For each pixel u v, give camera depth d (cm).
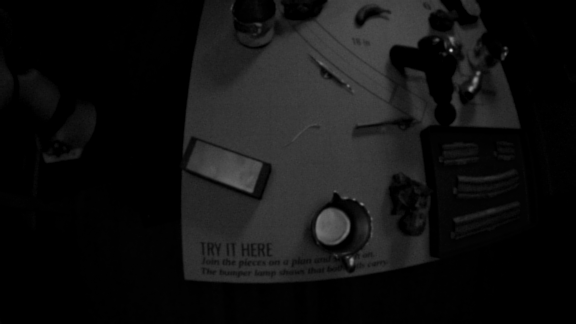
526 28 117.9
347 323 110.7
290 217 41.3
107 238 113.8
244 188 36.7
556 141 122.3
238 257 39.2
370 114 46.6
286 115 45.6
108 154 51.0
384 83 48.5
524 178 45.1
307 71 48.0
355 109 46.6
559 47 96.9
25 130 124.5
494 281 117.0
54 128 40.0
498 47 46.5
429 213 42.0
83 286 104.1
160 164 97.7
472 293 115.2
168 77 138.9
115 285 107.3
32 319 72.0
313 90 47.1
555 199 121.0
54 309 95.9
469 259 120.9
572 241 81.7
